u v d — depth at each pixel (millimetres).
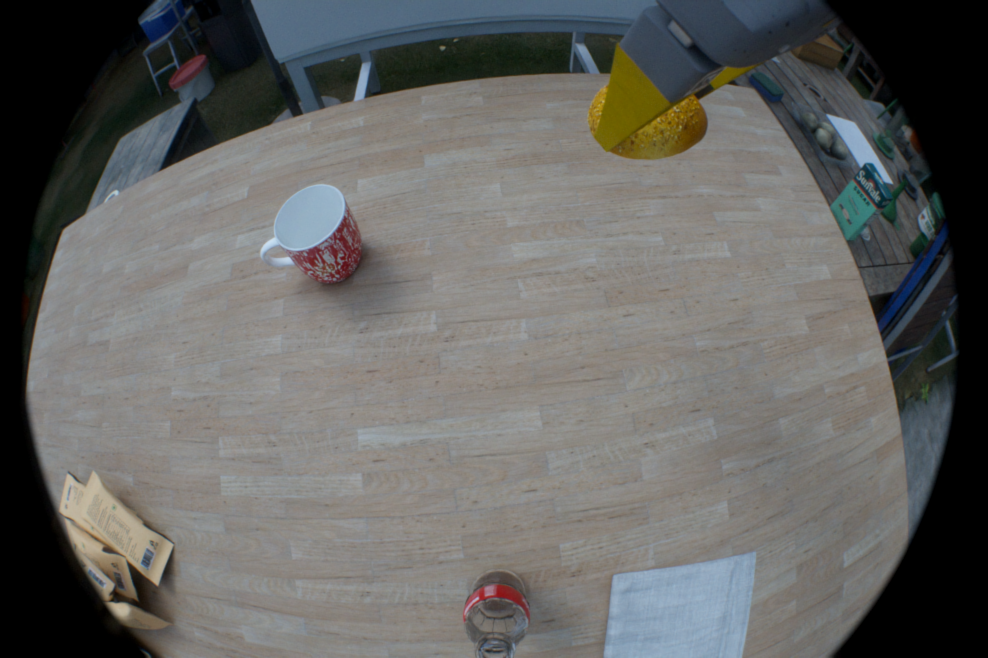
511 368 437
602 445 406
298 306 472
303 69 905
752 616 320
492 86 597
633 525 375
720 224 493
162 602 334
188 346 461
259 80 2059
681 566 354
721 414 409
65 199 1975
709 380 423
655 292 461
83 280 523
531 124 560
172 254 518
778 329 439
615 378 429
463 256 485
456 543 377
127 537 329
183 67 1929
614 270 472
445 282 474
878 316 690
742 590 333
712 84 199
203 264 505
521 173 526
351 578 364
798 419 398
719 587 337
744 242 483
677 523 372
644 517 377
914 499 1022
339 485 400
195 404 433
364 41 866
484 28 880
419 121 572
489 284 471
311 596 355
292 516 387
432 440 414
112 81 2788
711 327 444
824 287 456
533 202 509
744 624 316
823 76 922
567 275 472
